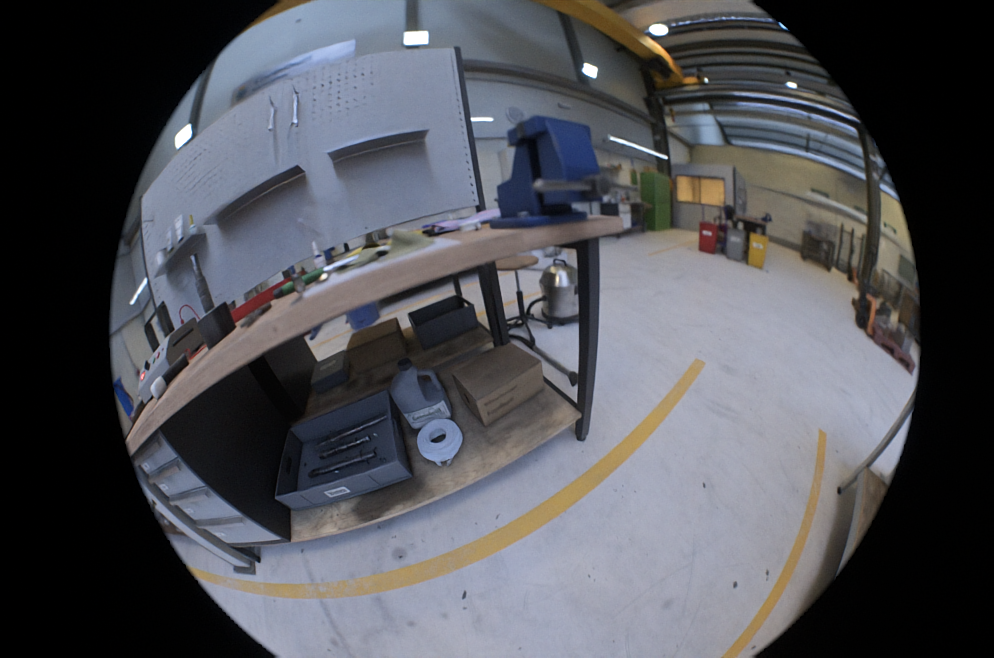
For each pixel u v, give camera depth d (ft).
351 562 1.426
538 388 3.069
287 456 1.873
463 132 2.660
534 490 2.481
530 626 0.951
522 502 2.354
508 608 1.170
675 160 19.929
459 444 2.413
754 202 16.827
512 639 0.810
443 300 5.314
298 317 0.731
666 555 1.331
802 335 3.292
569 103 11.259
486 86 8.520
